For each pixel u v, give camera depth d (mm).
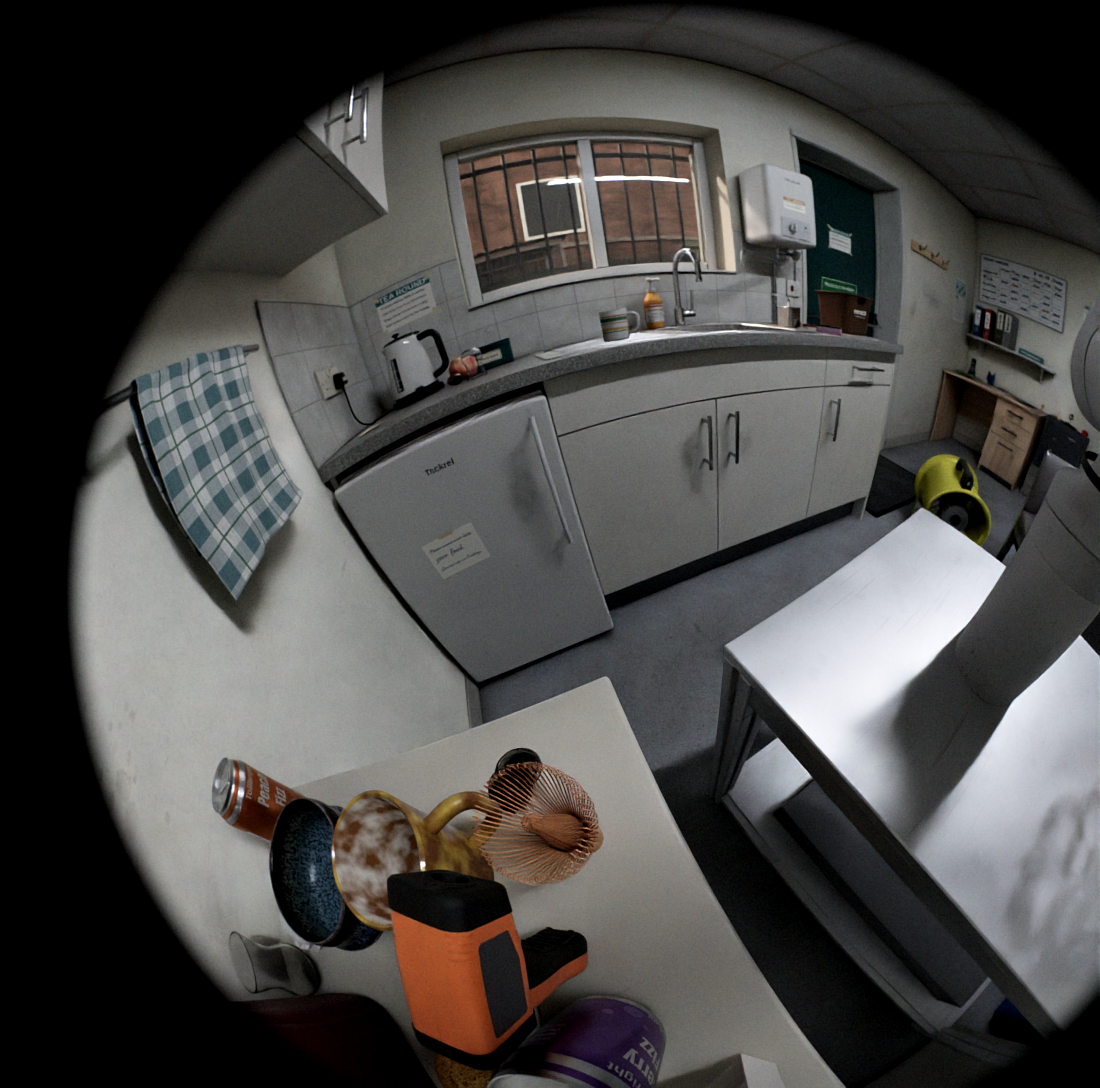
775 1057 61
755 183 636
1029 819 125
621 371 708
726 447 979
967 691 221
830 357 877
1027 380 1372
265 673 254
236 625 214
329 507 520
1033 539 147
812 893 502
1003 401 1467
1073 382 79
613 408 766
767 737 921
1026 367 1313
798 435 1054
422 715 689
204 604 155
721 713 390
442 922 55
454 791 213
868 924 409
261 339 206
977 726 198
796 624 300
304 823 131
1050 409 1286
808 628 295
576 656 1191
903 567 333
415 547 699
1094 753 123
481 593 875
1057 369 1023
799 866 553
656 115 375
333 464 492
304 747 284
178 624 104
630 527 1031
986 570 313
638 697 1060
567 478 786
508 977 61
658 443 883
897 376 1748
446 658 970
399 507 621
